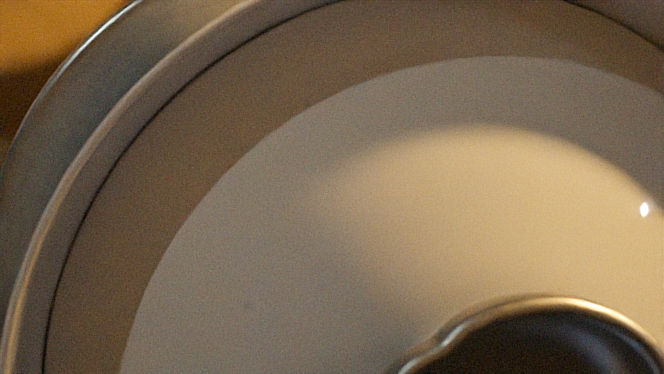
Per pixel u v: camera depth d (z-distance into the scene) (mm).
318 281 140
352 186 141
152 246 144
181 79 142
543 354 135
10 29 517
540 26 150
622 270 147
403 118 144
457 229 141
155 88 138
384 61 145
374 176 142
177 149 144
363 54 145
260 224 142
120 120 137
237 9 136
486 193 143
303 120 143
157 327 143
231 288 141
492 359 134
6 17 518
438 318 140
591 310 127
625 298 147
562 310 127
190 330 143
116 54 177
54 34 521
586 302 128
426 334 140
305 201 141
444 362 132
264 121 144
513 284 142
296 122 143
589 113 149
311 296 140
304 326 140
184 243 143
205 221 143
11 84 513
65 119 177
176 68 138
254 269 141
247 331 141
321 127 143
